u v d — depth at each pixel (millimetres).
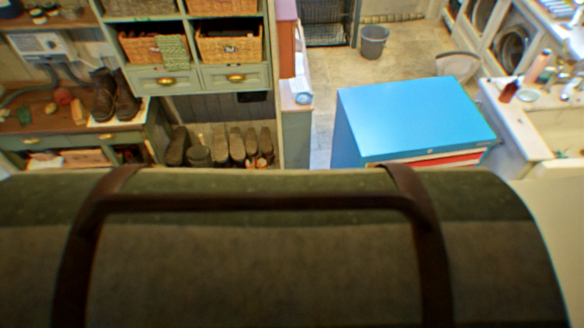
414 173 274
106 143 2129
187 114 2485
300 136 2221
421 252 225
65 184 261
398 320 220
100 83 1987
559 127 2174
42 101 2124
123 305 212
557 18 2559
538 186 443
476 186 270
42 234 226
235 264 227
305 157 2390
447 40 4025
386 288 224
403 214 211
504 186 271
